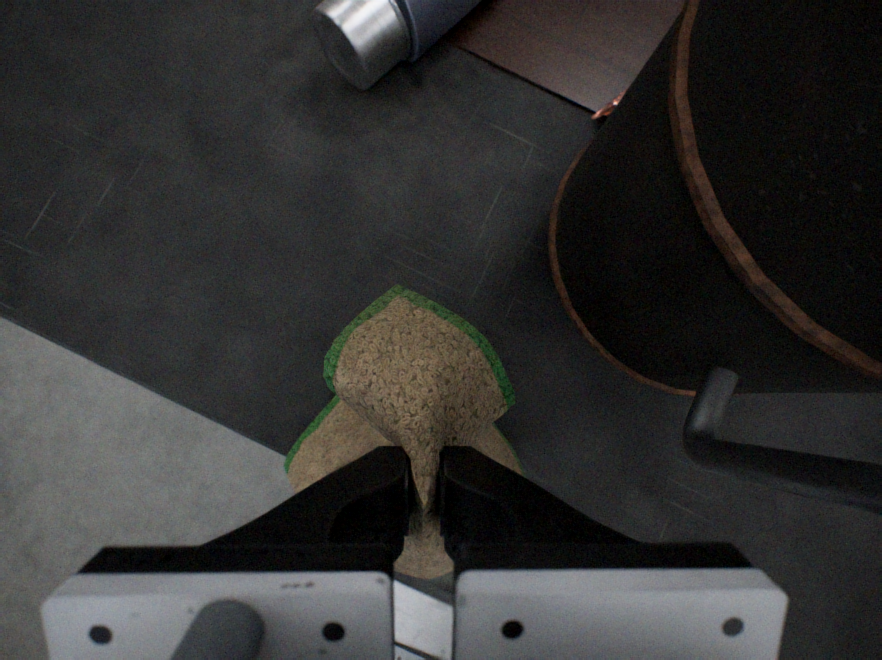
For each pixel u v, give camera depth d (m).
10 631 1.080
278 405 0.315
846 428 0.333
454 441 0.136
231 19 0.347
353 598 0.058
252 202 0.331
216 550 0.066
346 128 0.341
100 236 0.323
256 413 0.314
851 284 0.109
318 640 0.059
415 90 0.348
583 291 0.235
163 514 1.128
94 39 0.340
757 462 0.141
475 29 0.353
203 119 0.337
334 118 0.342
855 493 0.110
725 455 0.156
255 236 0.328
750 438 0.329
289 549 0.066
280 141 0.338
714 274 0.144
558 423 0.323
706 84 0.124
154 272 0.322
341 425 0.309
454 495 0.111
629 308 0.202
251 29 0.347
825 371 0.148
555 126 0.350
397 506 0.113
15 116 0.330
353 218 0.333
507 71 0.353
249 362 0.318
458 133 0.345
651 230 0.163
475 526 0.108
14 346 1.157
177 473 1.141
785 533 0.322
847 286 0.110
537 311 0.332
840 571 0.321
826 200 0.101
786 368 0.158
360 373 0.131
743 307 0.144
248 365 0.317
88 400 1.151
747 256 0.128
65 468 1.129
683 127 0.133
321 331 0.323
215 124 0.337
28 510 1.113
